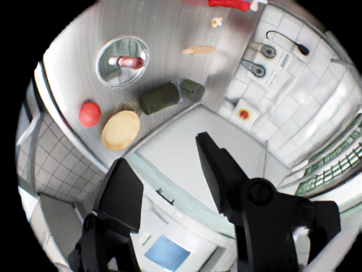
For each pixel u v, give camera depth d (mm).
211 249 1076
